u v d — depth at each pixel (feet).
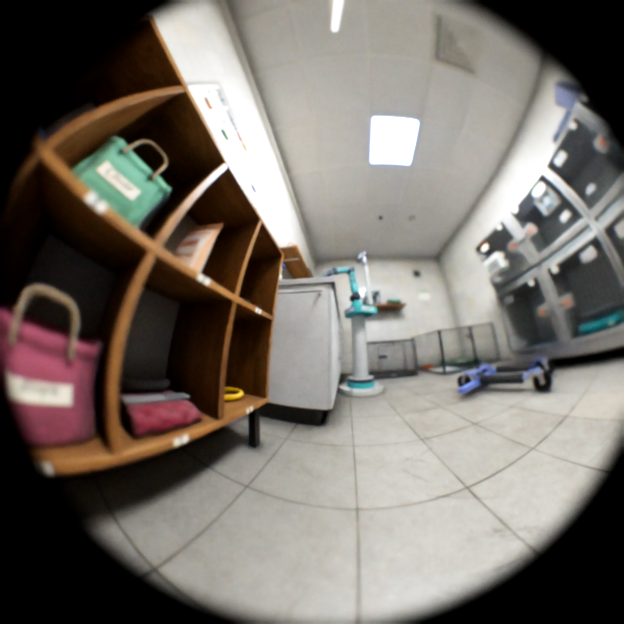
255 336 1.917
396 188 5.246
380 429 1.735
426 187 4.856
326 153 4.091
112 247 0.345
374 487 0.672
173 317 1.249
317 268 10.864
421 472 0.708
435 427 1.418
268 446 1.291
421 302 8.602
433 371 5.289
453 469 0.583
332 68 1.315
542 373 0.823
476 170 3.241
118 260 0.457
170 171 0.773
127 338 0.678
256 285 2.258
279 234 4.593
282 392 2.281
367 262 10.403
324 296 2.879
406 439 1.336
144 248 0.444
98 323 0.411
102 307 0.459
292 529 0.292
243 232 1.616
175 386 0.961
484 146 2.182
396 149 3.614
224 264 1.444
